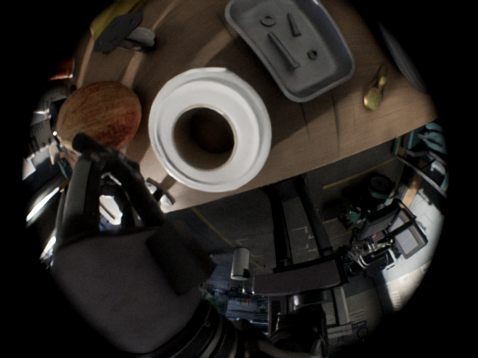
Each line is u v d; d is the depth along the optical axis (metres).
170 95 0.102
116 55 0.097
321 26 0.062
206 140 0.185
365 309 0.931
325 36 0.070
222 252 2.437
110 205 0.392
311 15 0.057
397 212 0.609
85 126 0.068
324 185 1.123
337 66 0.090
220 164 0.154
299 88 0.123
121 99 0.098
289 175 0.203
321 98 0.126
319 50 0.088
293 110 0.143
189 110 0.122
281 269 0.531
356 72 0.089
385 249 0.625
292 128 0.158
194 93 0.101
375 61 0.066
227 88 0.096
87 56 0.078
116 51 0.092
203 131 0.177
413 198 0.632
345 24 0.052
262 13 0.071
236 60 0.115
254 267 2.974
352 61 0.068
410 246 0.348
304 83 0.118
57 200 1.030
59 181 0.374
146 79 0.131
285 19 0.072
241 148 0.130
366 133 0.134
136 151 0.211
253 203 1.383
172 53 0.110
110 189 0.085
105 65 0.103
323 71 0.103
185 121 0.145
